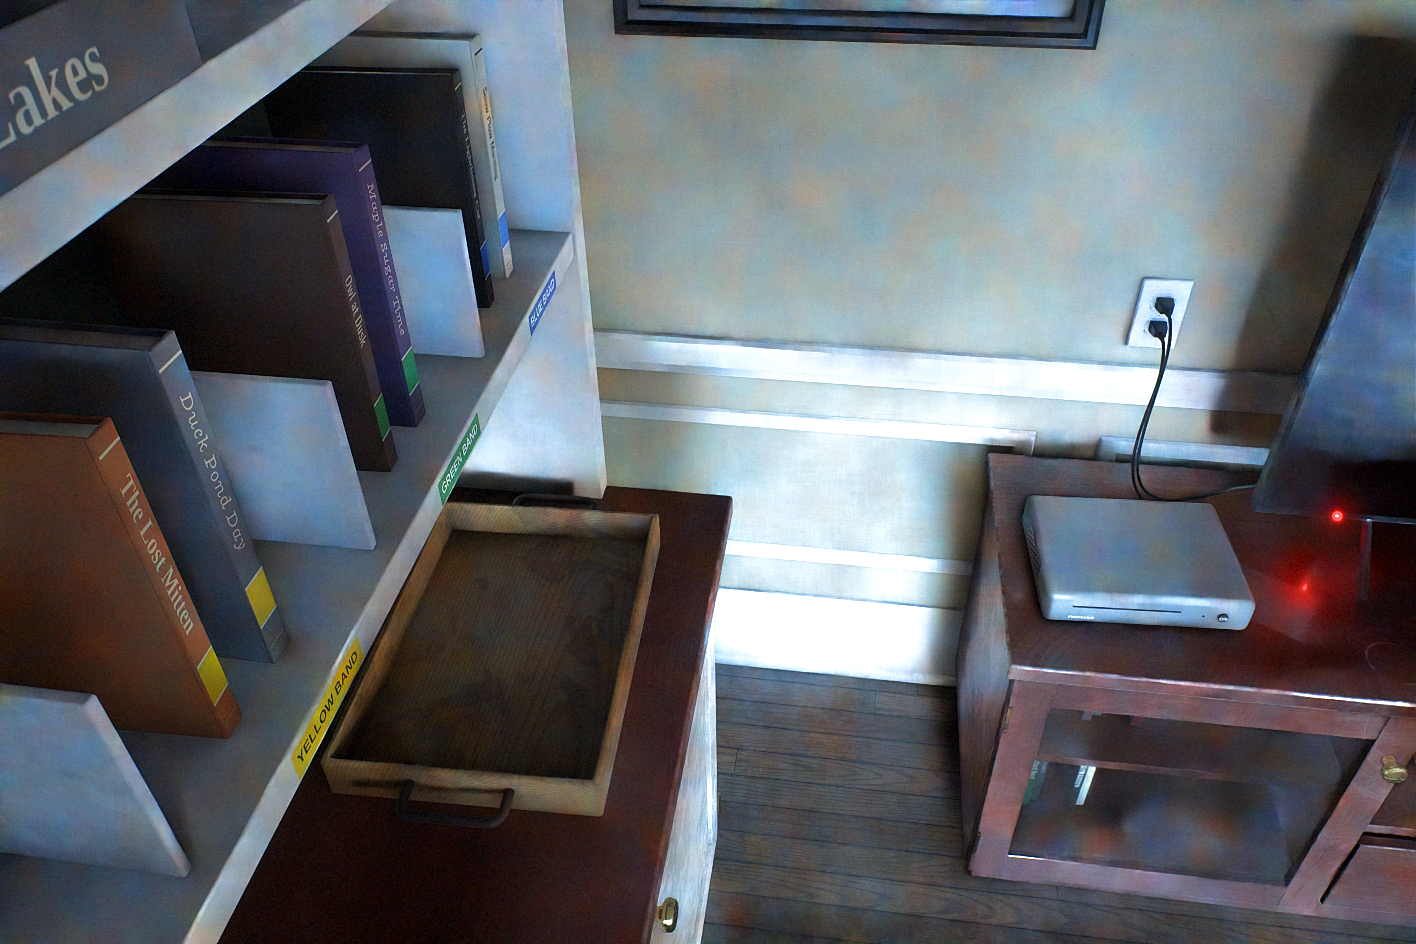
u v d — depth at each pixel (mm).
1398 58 1314
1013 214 1509
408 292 850
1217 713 1396
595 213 1600
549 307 1122
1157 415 1678
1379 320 1307
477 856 909
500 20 944
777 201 1547
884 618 2020
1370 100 1349
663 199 1570
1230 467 1719
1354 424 1401
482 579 1164
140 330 505
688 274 1641
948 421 1741
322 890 885
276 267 666
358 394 721
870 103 1441
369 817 940
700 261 1625
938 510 1858
